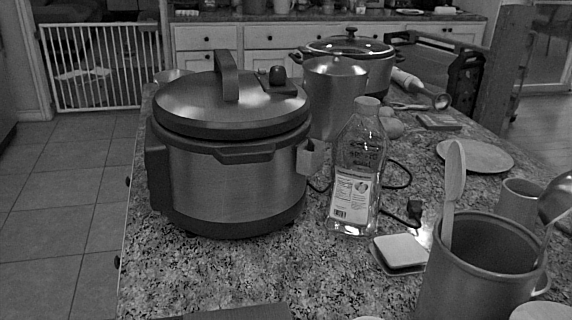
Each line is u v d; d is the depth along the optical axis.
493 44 2.296
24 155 3.011
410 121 1.379
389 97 1.576
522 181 0.884
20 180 2.718
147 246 0.794
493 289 0.519
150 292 0.694
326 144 1.206
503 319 0.543
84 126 3.480
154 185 0.779
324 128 1.199
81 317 1.787
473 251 0.651
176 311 0.662
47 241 2.206
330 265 0.767
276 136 0.736
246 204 0.762
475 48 2.457
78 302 1.858
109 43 5.907
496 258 0.635
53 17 4.773
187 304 0.675
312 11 3.241
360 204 0.800
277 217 0.806
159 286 0.707
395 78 1.704
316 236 0.839
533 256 0.568
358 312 0.674
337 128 1.195
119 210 2.473
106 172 2.846
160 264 0.753
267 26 2.973
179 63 2.950
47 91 3.510
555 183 0.450
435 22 3.275
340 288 0.718
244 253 0.787
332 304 0.687
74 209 2.464
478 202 0.969
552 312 0.468
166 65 3.573
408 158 1.149
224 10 3.137
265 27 2.973
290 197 0.814
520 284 0.516
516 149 1.224
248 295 0.697
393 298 0.702
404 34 2.950
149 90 1.548
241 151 0.688
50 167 2.877
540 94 4.658
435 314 0.586
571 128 3.837
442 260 0.556
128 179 1.240
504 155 1.158
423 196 0.983
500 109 2.565
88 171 2.849
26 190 2.619
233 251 0.791
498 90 2.521
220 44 2.954
